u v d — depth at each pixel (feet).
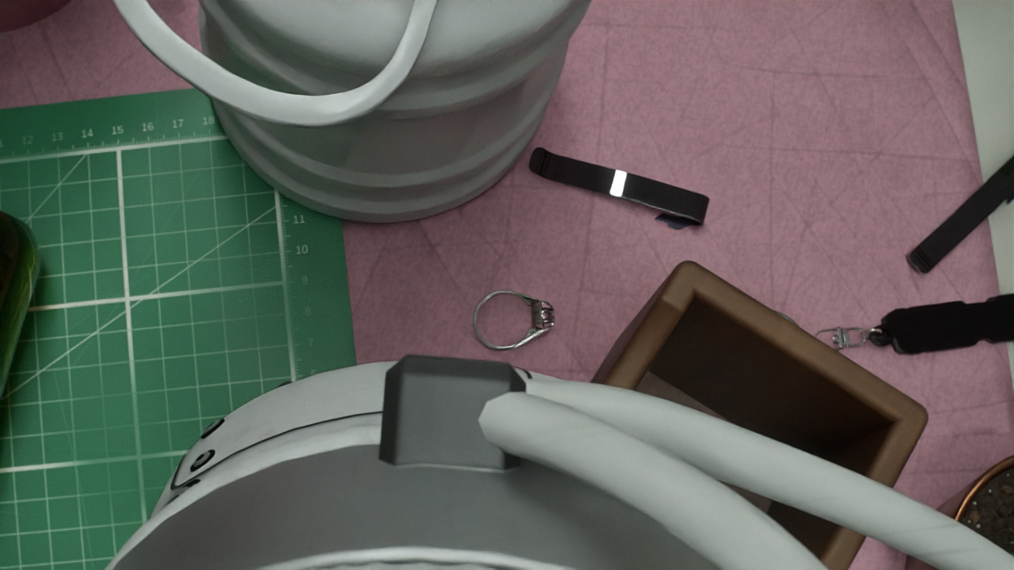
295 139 1.302
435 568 0.341
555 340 1.488
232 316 1.455
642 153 1.544
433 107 1.158
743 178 1.548
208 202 1.480
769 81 1.578
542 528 0.368
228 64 1.266
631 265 1.514
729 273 1.522
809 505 0.434
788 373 1.214
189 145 1.493
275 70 1.144
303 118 0.989
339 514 0.369
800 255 1.534
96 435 1.414
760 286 1.522
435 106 1.158
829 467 0.436
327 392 0.550
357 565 0.349
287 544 0.360
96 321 1.441
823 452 1.358
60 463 1.404
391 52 1.054
